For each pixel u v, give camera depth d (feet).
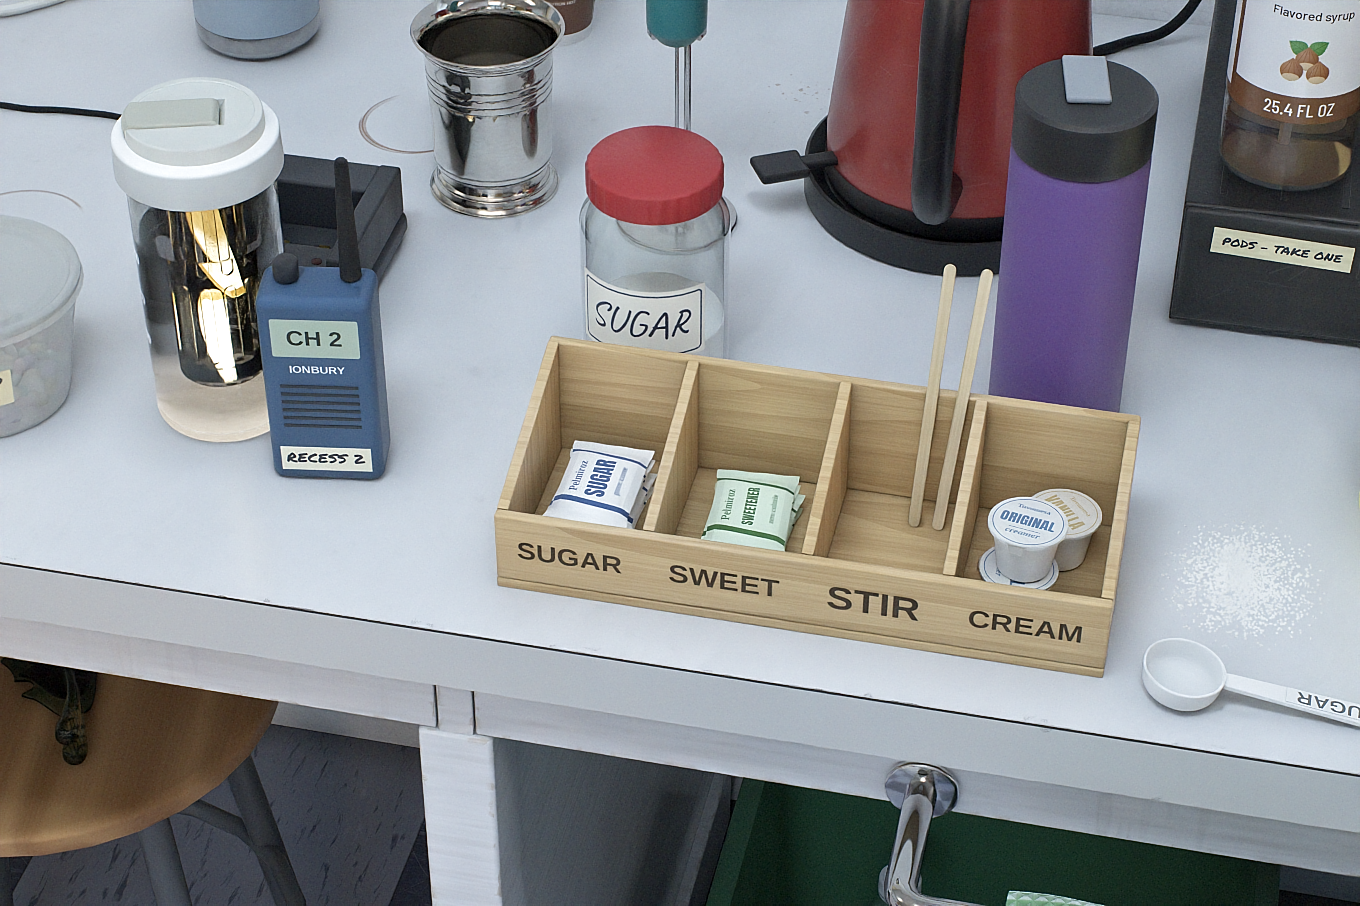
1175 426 4.829
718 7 5.972
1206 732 4.236
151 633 4.571
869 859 7.003
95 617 4.578
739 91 5.701
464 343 5.017
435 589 4.492
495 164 5.267
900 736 4.333
